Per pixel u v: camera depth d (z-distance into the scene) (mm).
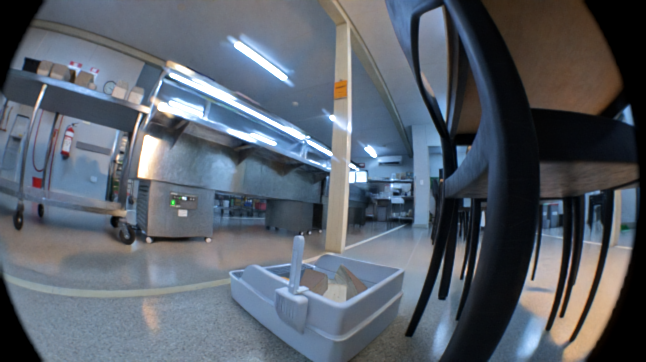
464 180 248
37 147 739
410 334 420
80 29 832
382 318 455
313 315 370
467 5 81
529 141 67
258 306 506
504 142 77
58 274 220
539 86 257
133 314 324
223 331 413
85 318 176
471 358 57
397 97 3723
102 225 1045
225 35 2255
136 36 1732
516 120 72
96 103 691
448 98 485
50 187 1028
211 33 2164
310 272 580
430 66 2572
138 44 1923
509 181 73
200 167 1382
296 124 5684
